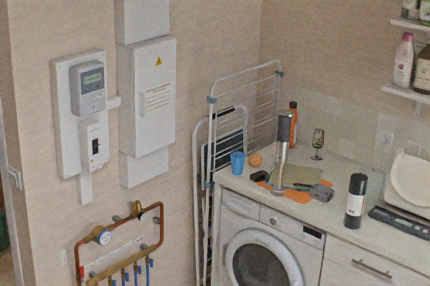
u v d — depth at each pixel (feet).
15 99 7.755
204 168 10.903
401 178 8.880
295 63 10.927
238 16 10.621
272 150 10.952
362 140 10.480
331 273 9.203
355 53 10.087
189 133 10.591
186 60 9.972
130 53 8.607
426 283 8.156
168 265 11.283
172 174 10.582
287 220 9.535
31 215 8.519
